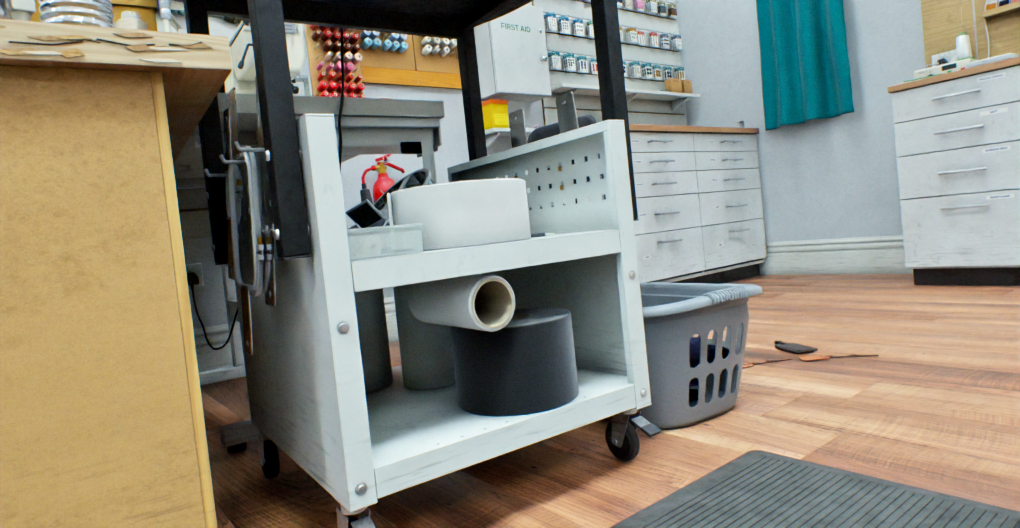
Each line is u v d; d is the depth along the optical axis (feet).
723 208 11.536
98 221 2.225
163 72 2.356
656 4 12.794
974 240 8.335
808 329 6.852
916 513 2.724
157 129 2.335
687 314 3.969
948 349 5.411
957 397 4.180
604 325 3.827
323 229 2.529
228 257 3.664
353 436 2.573
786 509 2.884
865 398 4.361
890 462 3.296
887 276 10.363
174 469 2.333
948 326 6.279
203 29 3.807
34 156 2.130
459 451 2.853
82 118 2.208
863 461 3.344
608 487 3.362
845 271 11.225
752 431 3.961
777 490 3.082
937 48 9.696
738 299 4.216
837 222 11.308
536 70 10.376
